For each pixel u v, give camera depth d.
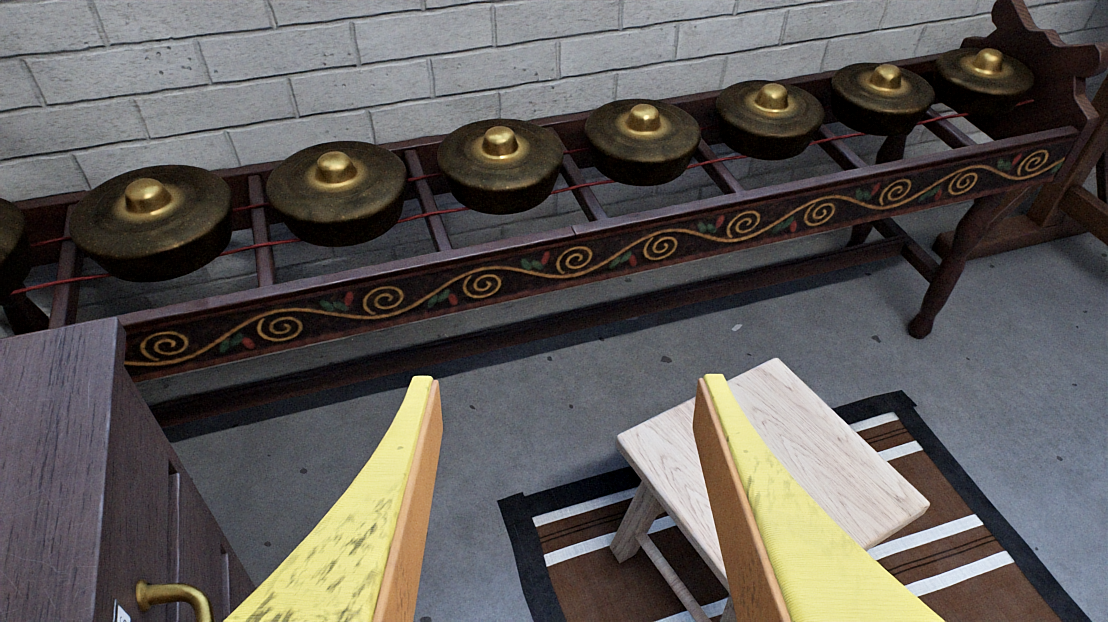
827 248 1.870
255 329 1.025
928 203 1.318
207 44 1.132
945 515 1.356
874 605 0.093
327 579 0.096
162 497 0.588
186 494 0.654
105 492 0.453
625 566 1.274
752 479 0.115
